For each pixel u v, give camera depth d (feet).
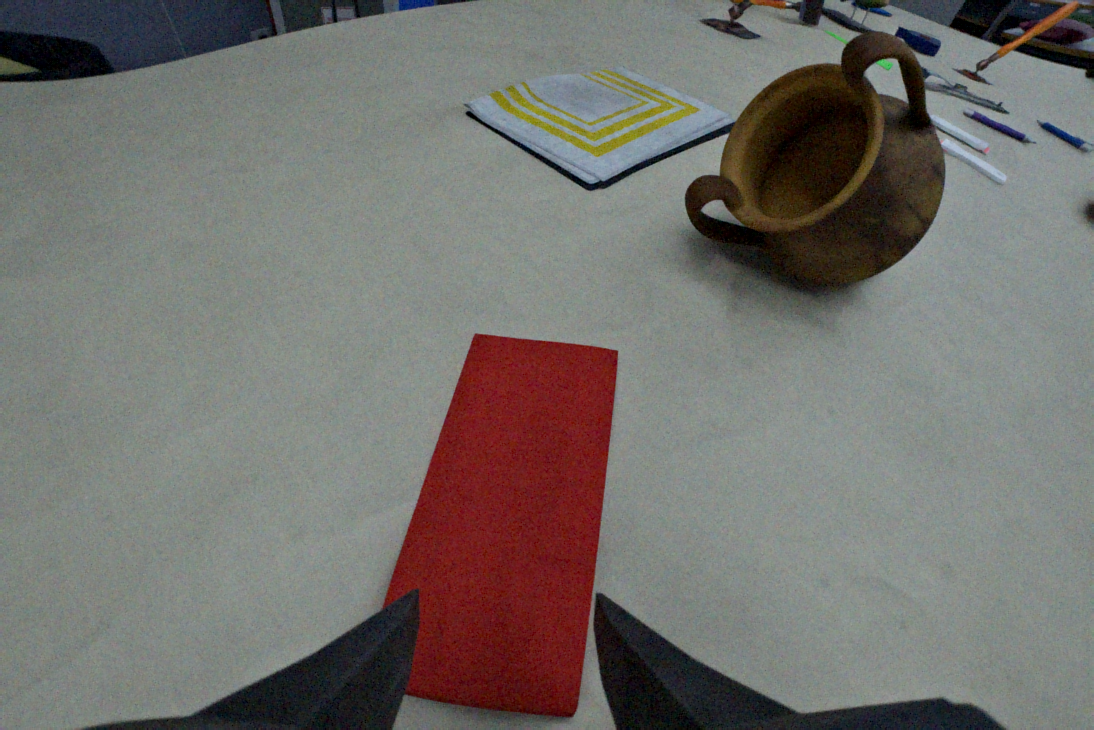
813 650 0.511
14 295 0.711
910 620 0.537
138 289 0.756
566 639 0.468
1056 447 0.753
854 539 0.611
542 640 0.463
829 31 2.971
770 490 0.652
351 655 0.234
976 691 0.480
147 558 0.482
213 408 0.630
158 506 0.526
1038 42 8.050
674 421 0.712
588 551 0.536
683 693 0.215
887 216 0.715
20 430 0.555
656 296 0.883
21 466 0.524
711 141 1.348
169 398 0.628
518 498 0.570
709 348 0.815
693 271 0.943
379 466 0.613
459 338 0.768
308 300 0.785
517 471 0.592
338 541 0.542
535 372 0.690
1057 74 4.073
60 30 3.847
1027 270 1.178
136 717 0.385
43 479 0.518
